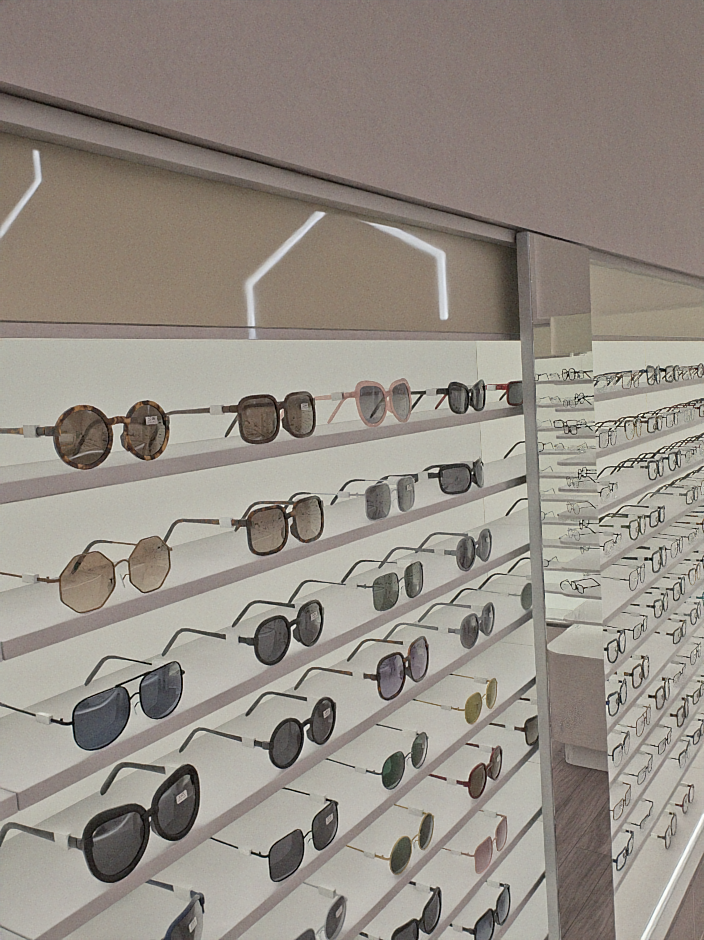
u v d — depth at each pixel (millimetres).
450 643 1391
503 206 1340
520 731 1547
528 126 1419
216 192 867
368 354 1404
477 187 1264
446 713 1421
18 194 681
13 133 674
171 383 1043
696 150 2386
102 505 958
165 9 756
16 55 635
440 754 1271
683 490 2859
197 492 1080
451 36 1195
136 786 958
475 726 1366
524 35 1404
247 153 854
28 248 689
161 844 832
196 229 844
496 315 1416
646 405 2737
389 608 1158
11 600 813
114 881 770
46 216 703
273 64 877
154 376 1021
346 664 1321
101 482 755
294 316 972
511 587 1725
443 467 1319
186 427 1064
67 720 834
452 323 1288
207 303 856
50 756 753
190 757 1024
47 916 730
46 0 656
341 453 1341
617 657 1985
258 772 972
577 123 1610
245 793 924
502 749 1467
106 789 936
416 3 1115
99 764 754
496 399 1811
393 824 1320
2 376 856
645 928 2021
